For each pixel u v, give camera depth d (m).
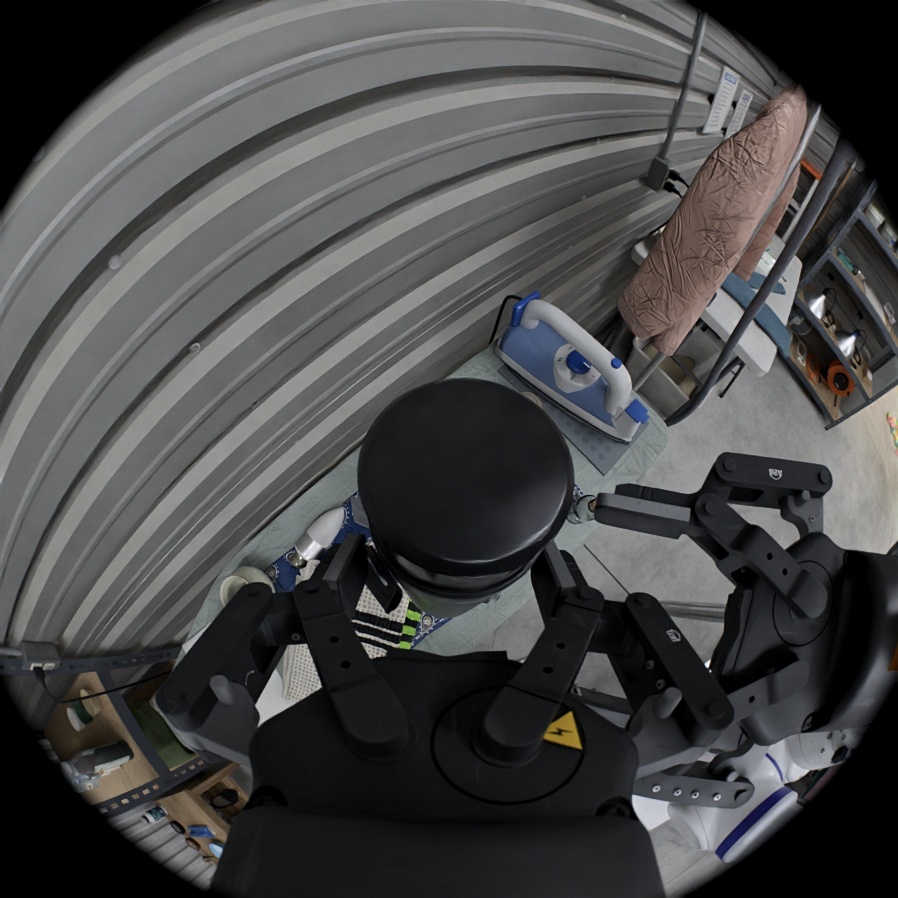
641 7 0.144
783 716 0.055
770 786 0.171
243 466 0.516
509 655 1.238
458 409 0.111
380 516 0.094
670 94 0.398
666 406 1.481
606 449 0.597
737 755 0.061
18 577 0.196
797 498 0.091
